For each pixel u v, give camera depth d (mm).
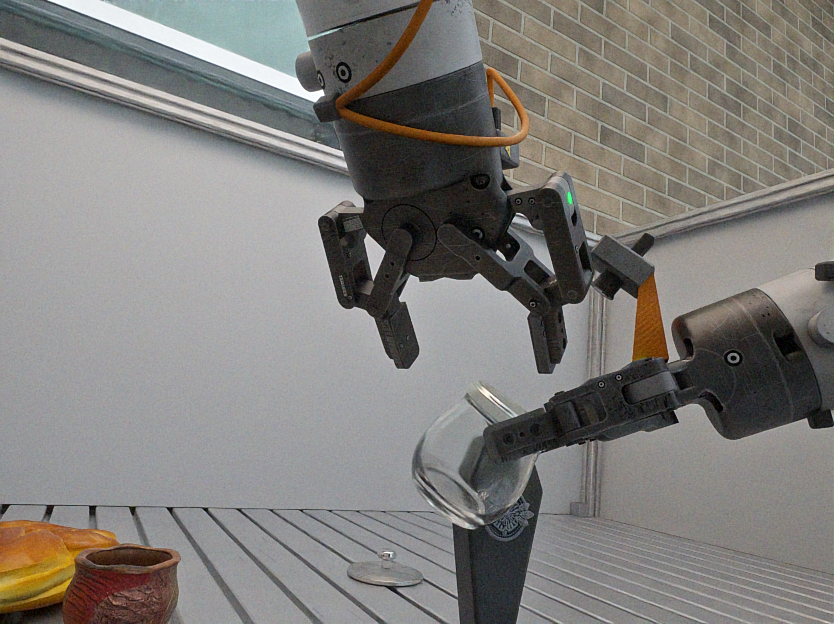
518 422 319
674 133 1833
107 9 1027
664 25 1867
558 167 1547
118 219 881
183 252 922
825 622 601
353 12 227
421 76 237
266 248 990
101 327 854
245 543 689
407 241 294
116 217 880
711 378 296
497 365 1204
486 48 1458
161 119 928
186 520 789
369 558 676
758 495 976
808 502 908
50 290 828
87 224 860
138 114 912
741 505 998
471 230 284
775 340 292
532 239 1290
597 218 1605
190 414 901
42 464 801
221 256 951
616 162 1672
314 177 1048
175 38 1082
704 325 309
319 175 1053
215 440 915
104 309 859
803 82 2320
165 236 912
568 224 262
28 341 808
